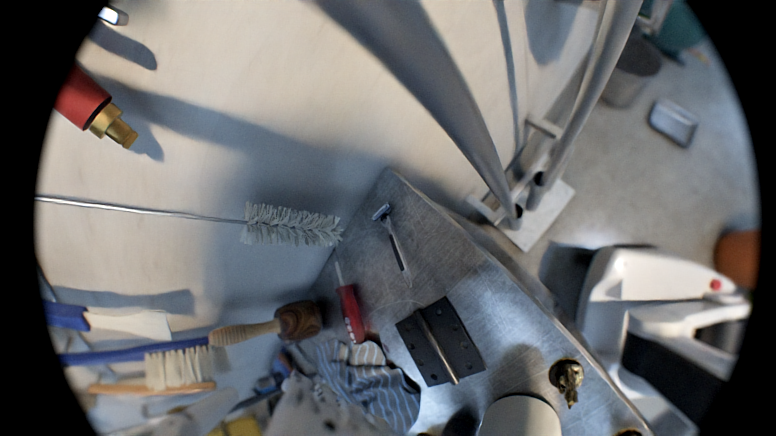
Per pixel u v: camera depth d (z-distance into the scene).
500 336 0.208
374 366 0.302
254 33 0.111
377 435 0.069
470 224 0.696
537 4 0.242
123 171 0.094
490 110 0.417
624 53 0.470
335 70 0.182
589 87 0.139
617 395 0.114
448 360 0.235
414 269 0.287
